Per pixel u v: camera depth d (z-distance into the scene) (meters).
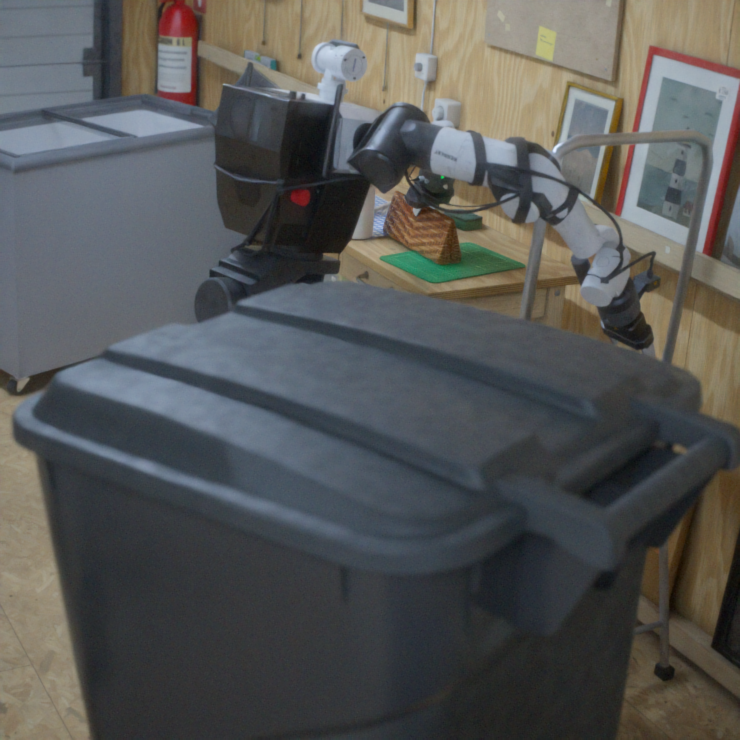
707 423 1.541
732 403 3.053
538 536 1.396
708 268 2.942
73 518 1.582
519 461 1.406
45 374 4.602
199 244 4.779
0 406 4.338
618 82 3.249
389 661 1.343
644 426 1.552
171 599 1.514
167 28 5.363
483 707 1.471
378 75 4.256
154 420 1.484
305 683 1.416
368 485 1.347
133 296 4.623
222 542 1.425
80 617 1.643
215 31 5.333
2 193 4.174
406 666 1.345
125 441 1.496
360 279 3.385
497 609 1.407
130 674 1.616
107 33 5.765
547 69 3.489
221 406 1.507
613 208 3.335
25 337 4.331
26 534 3.594
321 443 1.427
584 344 1.747
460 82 3.854
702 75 2.972
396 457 1.408
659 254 3.079
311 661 1.398
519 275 3.284
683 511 1.574
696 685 3.131
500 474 1.378
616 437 1.521
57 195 4.259
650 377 1.665
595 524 1.306
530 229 3.655
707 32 2.954
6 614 3.230
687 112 3.022
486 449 1.396
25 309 4.298
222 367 1.576
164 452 1.461
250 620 1.438
